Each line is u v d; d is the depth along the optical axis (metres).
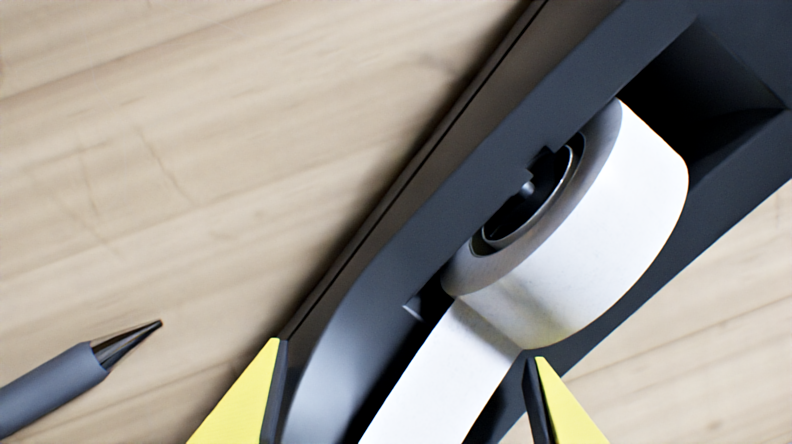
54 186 0.214
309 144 0.220
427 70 0.221
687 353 0.247
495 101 0.187
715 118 0.195
